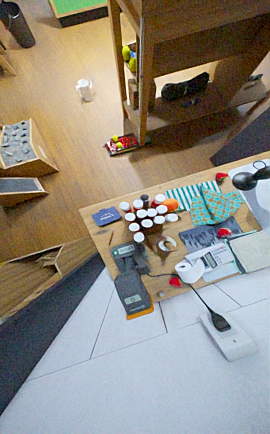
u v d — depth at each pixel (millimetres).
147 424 172
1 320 629
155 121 1159
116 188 1305
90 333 365
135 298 221
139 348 278
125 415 186
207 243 407
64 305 476
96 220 401
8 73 1420
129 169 1324
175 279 377
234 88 1061
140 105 863
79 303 552
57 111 1381
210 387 188
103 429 180
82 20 1468
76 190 1302
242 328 254
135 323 350
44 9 1499
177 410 176
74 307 516
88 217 417
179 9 514
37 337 347
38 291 771
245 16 597
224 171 433
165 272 402
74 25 1480
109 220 401
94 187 1305
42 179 1311
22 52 1445
